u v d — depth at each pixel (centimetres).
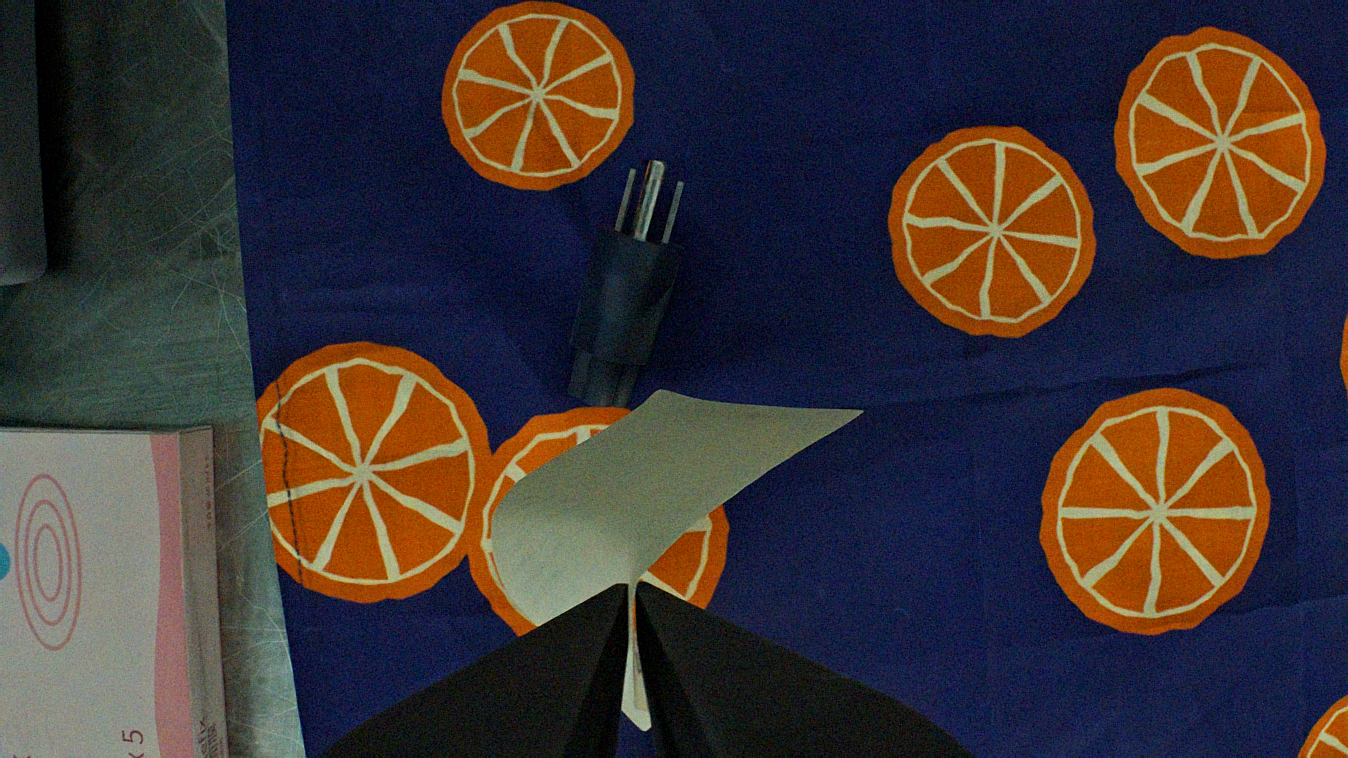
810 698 9.2
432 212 28.2
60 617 26.2
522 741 8.4
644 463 20.0
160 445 26.1
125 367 28.3
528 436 28.3
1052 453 28.3
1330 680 28.5
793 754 8.0
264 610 28.5
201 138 28.2
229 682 28.5
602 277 26.1
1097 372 28.3
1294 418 28.3
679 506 15.7
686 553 28.3
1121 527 28.4
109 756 26.2
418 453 28.3
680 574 28.3
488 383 28.3
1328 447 28.3
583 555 16.3
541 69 28.1
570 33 28.1
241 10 28.0
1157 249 28.2
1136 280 28.2
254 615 28.5
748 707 9.1
